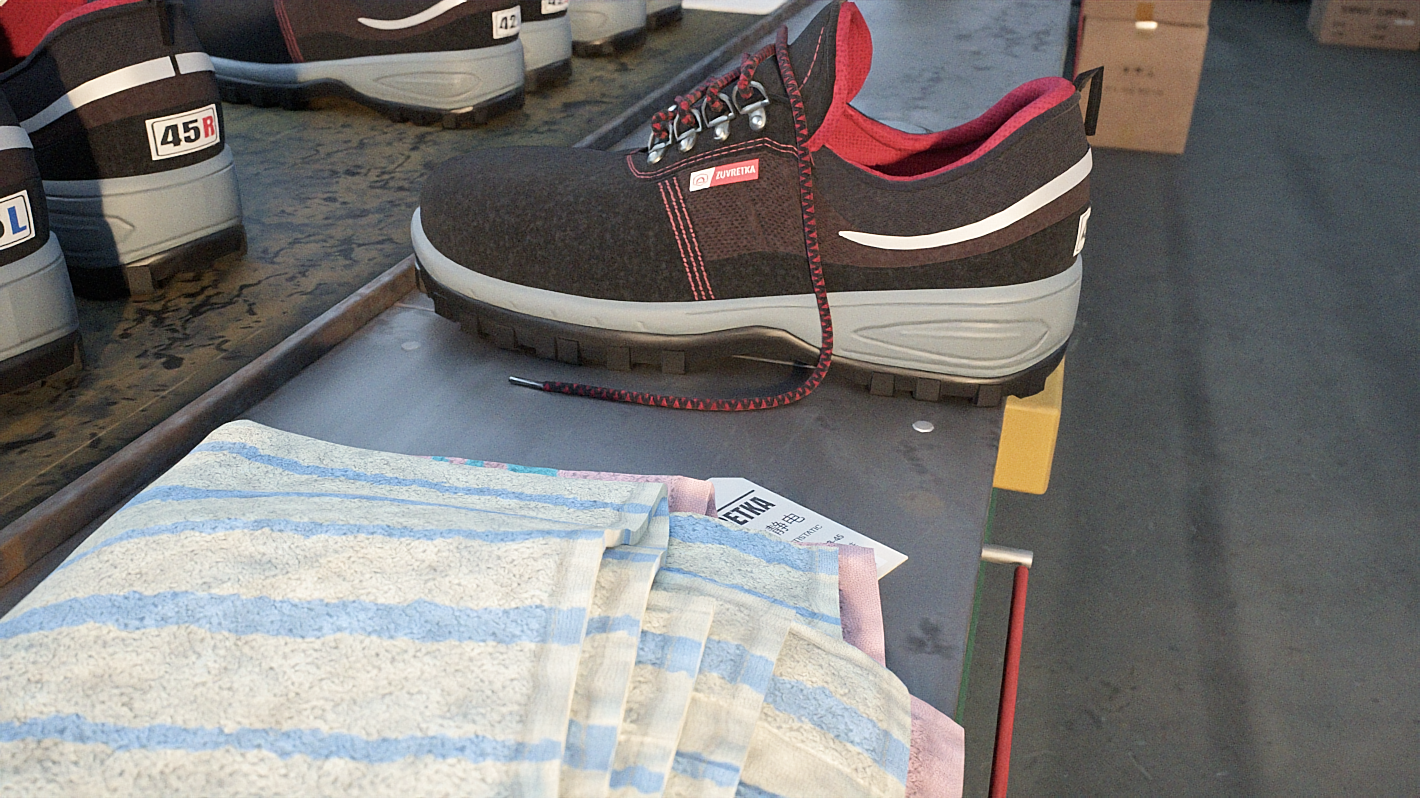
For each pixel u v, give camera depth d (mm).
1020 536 1799
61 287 480
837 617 346
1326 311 2626
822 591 360
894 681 314
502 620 268
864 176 479
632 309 512
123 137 546
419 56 849
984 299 485
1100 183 3422
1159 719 1455
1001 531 1810
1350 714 1474
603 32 1084
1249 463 2019
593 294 516
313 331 527
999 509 1865
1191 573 1729
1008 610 1637
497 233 522
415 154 811
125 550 292
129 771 224
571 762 236
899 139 539
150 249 568
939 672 357
